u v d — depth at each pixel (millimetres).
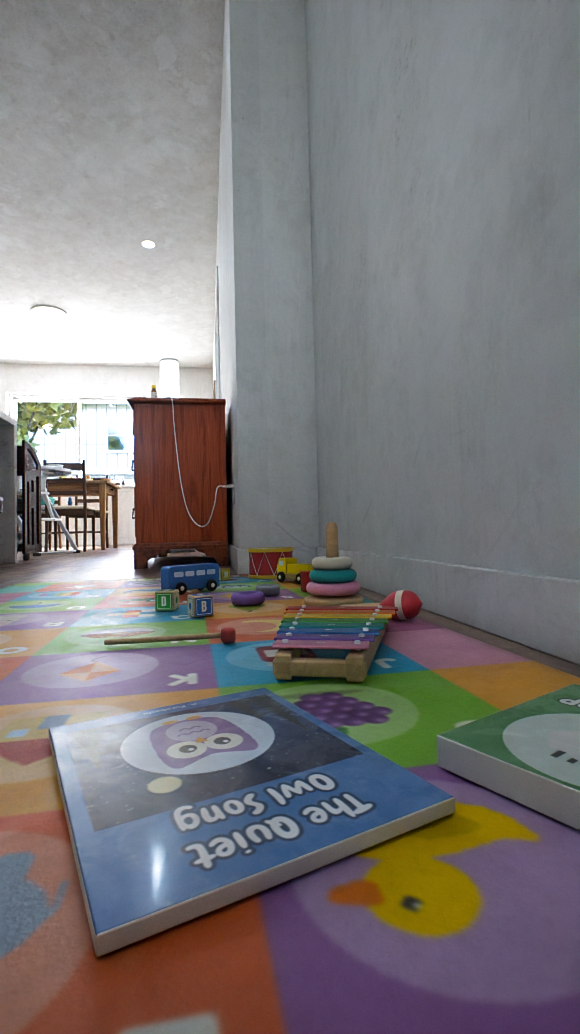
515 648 694
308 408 2077
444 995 174
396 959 189
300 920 210
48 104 3015
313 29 1987
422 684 523
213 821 265
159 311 5908
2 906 221
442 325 959
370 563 1373
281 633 616
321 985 179
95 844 247
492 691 495
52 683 557
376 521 1357
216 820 266
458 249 893
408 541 1143
